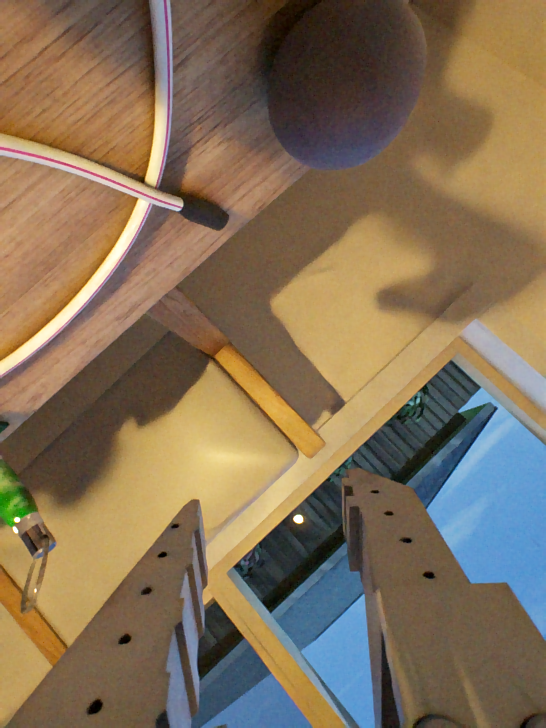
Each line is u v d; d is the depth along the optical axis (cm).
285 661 96.0
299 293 103.0
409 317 98.3
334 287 102.3
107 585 59.3
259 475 59.7
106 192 15.9
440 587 5.3
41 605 60.1
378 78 14.0
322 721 92.4
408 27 14.4
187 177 18.3
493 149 105.6
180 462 59.8
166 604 6.7
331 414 95.5
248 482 59.7
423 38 15.4
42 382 21.9
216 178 19.7
